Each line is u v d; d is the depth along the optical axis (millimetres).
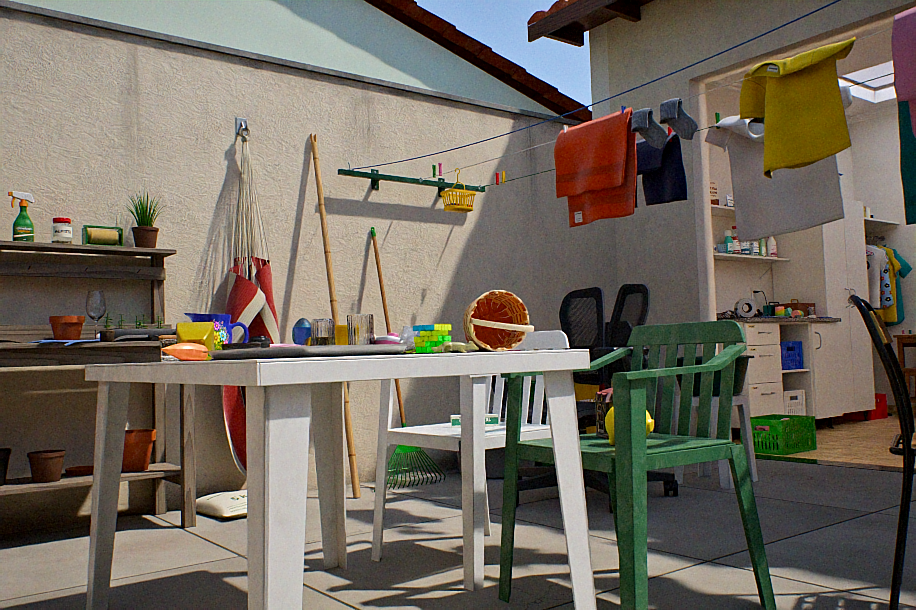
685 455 2071
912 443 2042
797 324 6405
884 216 7903
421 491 4184
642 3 5730
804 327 6438
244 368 1391
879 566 2543
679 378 4203
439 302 4935
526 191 5434
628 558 1916
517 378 2328
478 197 5177
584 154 3657
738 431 6595
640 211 5760
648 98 5714
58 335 3437
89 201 3757
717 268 6676
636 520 1919
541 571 2601
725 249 6487
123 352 3355
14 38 3613
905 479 1930
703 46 5352
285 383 1380
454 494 4065
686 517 3351
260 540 1372
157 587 2559
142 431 3656
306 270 4406
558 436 1789
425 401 4824
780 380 6090
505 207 5311
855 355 6973
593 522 3309
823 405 6435
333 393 2723
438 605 2283
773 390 6025
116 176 3837
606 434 2313
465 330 1935
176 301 3969
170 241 3971
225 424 3884
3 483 3226
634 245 5800
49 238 3644
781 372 6105
